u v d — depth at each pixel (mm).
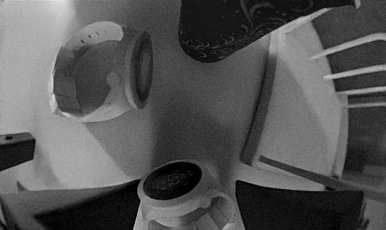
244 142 118
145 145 95
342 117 218
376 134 312
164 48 100
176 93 102
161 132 98
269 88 112
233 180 114
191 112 105
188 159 96
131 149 92
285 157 112
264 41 132
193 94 106
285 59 117
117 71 51
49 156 68
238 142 116
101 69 86
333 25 141
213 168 109
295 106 118
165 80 100
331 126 153
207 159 108
